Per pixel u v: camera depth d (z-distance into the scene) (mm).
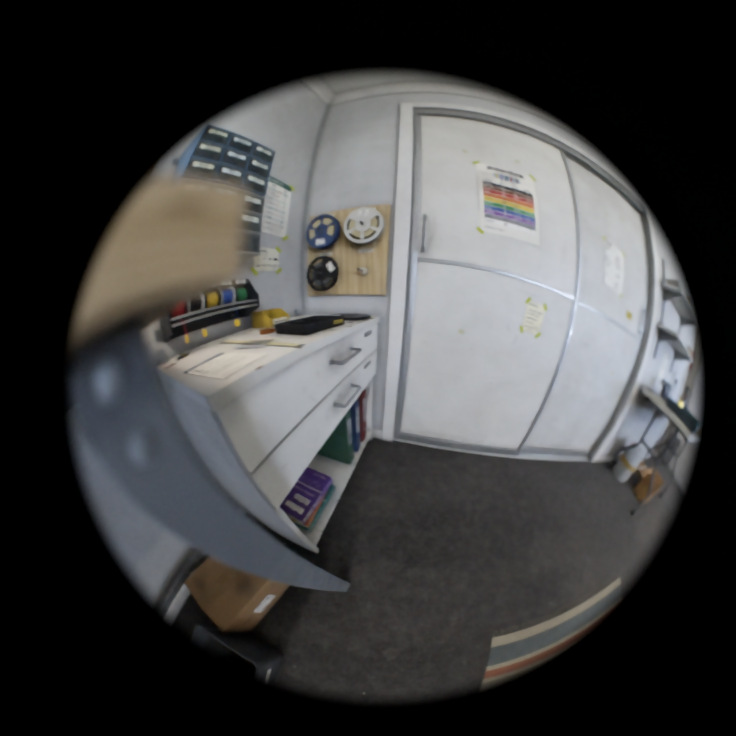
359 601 358
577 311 562
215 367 228
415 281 731
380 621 287
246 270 486
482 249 585
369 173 486
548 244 456
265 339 375
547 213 373
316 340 371
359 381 702
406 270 685
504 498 739
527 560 412
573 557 308
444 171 427
